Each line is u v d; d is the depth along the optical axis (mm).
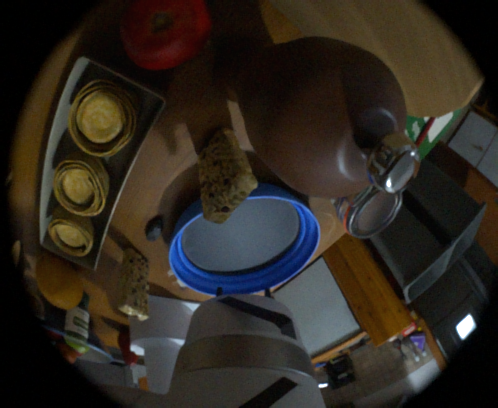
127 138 150
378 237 942
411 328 1187
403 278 763
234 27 146
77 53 113
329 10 95
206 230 260
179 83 164
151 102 165
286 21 151
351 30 100
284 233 299
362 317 1287
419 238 788
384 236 914
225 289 314
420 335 1251
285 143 55
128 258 234
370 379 1350
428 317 2741
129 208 220
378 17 69
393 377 1209
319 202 288
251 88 62
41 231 163
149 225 237
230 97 156
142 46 97
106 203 206
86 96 126
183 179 219
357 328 1290
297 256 316
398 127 52
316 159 55
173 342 286
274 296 1967
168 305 323
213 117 191
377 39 88
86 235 186
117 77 141
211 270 310
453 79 60
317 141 52
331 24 111
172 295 333
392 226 908
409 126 232
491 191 743
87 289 280
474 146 1311
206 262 295
